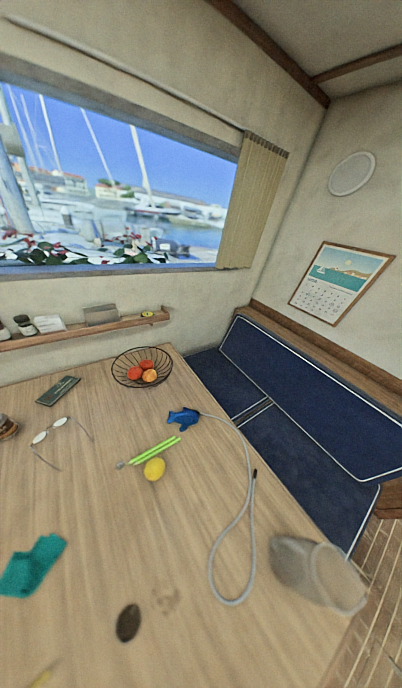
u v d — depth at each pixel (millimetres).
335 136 728
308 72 590
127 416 692
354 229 770
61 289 655
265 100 595
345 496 733
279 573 409
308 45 493
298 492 729
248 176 705
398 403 749
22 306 623
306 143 781
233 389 1147
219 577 394
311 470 810
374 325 804
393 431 667
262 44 490
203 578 390
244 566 413
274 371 1059
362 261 767
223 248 878
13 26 300
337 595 387
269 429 948
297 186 905
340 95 668
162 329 1083
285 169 813
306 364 908
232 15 423
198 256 4093
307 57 533
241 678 287
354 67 524
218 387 1145
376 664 586
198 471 572
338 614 363
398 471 665
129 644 306
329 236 854
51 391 722
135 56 400
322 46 487
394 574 806
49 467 525
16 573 350
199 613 348
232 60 487
